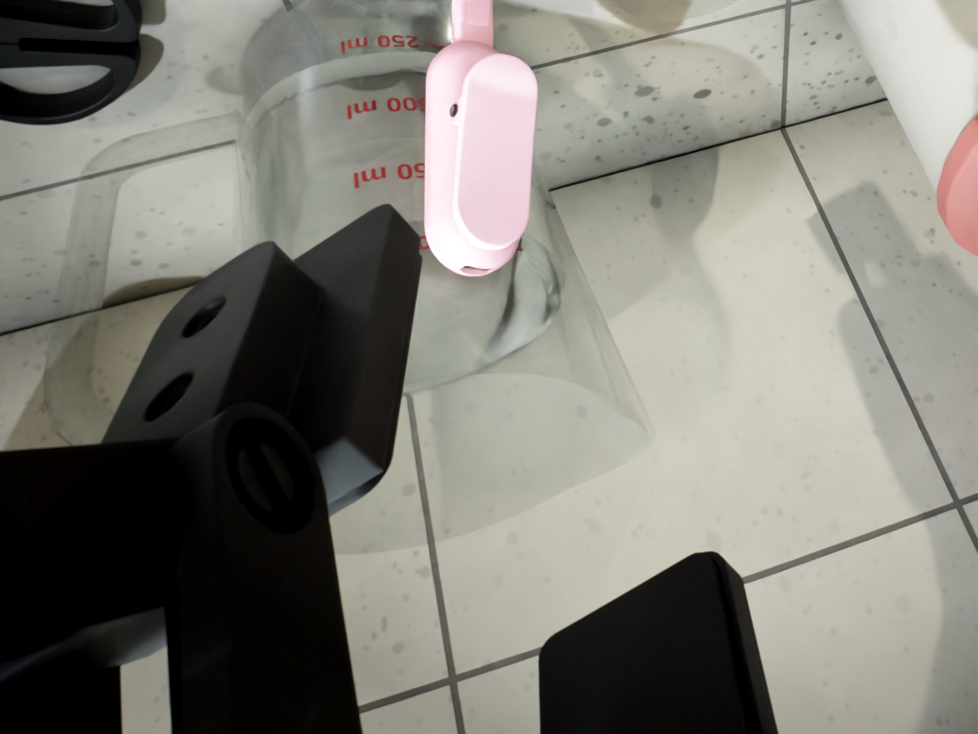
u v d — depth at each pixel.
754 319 0.468
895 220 0.503
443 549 0.401
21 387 0.444
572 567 0.397
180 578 0.069
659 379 0.449
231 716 0.062
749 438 0.432
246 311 0.099
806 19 0.490
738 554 0.400
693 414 0.439
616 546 0.402
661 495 0.416
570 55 0.457
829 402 0.442
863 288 0.479
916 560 0.398
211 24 0.384
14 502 0.061
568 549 0.401
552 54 0.453
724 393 0.445
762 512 0.411
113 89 0.374
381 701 0.365
